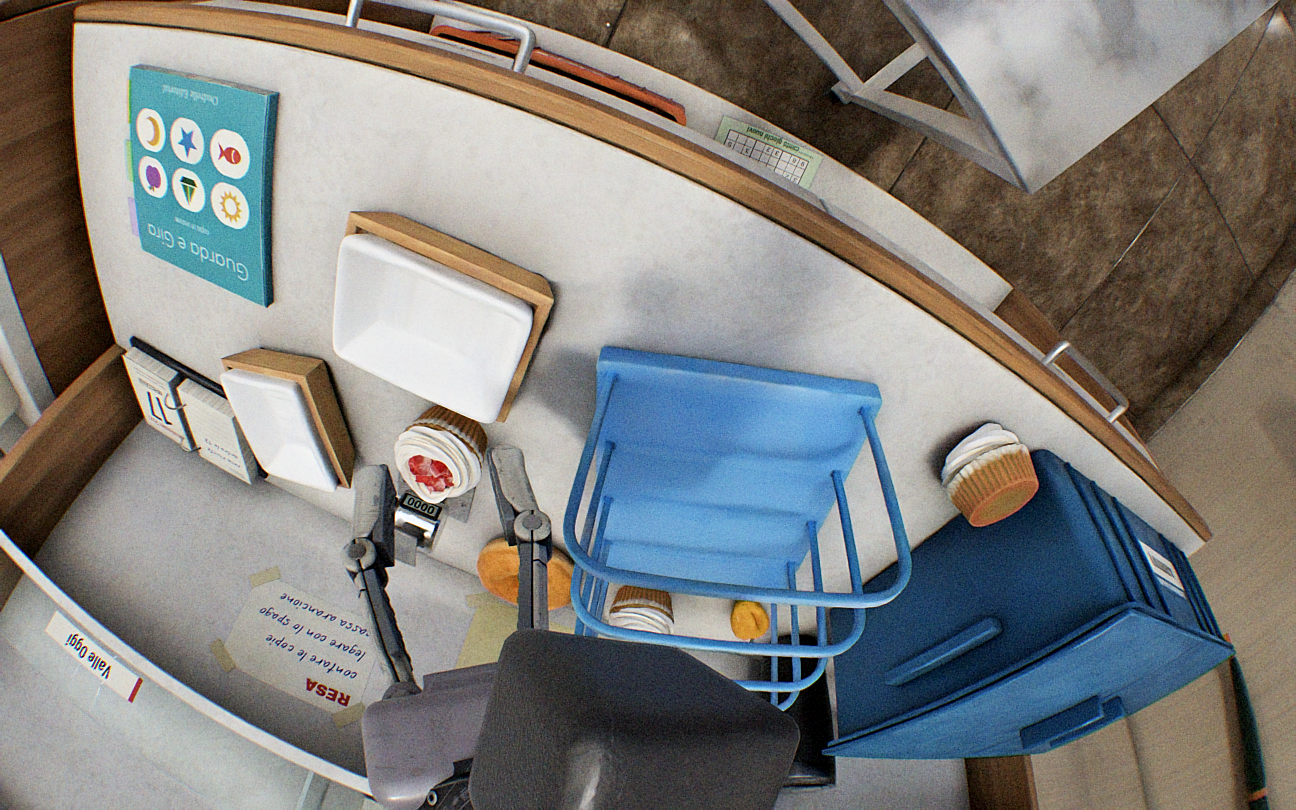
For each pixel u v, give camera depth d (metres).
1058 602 0.246
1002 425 0.307
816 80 0.789
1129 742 0.750
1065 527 0.264
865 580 0.445
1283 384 0.652
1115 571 0.230
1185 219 0.752
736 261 0.260
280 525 0.444
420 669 0.420
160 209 0.244
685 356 0.303
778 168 0.805
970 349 0.273
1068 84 0.217
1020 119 0.243
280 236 0.269
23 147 0.158
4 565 0.200
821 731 0.433
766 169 0.366
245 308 0.311
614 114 0.223
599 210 0.249
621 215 0.250
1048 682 0.251
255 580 0.392
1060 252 0.907
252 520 0.430
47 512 0.268
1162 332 0.961
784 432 0.310
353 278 0.238
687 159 0.226
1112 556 0.239
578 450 0.367
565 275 0.276
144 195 0.236
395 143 0.229
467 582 0.508
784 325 0.281
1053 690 0.264
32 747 0.142
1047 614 0.250
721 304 0.278
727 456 0.329
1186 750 0.595
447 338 0.285
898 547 0.215
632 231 0.255
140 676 0.264
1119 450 0.306
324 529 0.468
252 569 0.398
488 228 0.260
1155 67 0.183
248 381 0.295
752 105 0.840
